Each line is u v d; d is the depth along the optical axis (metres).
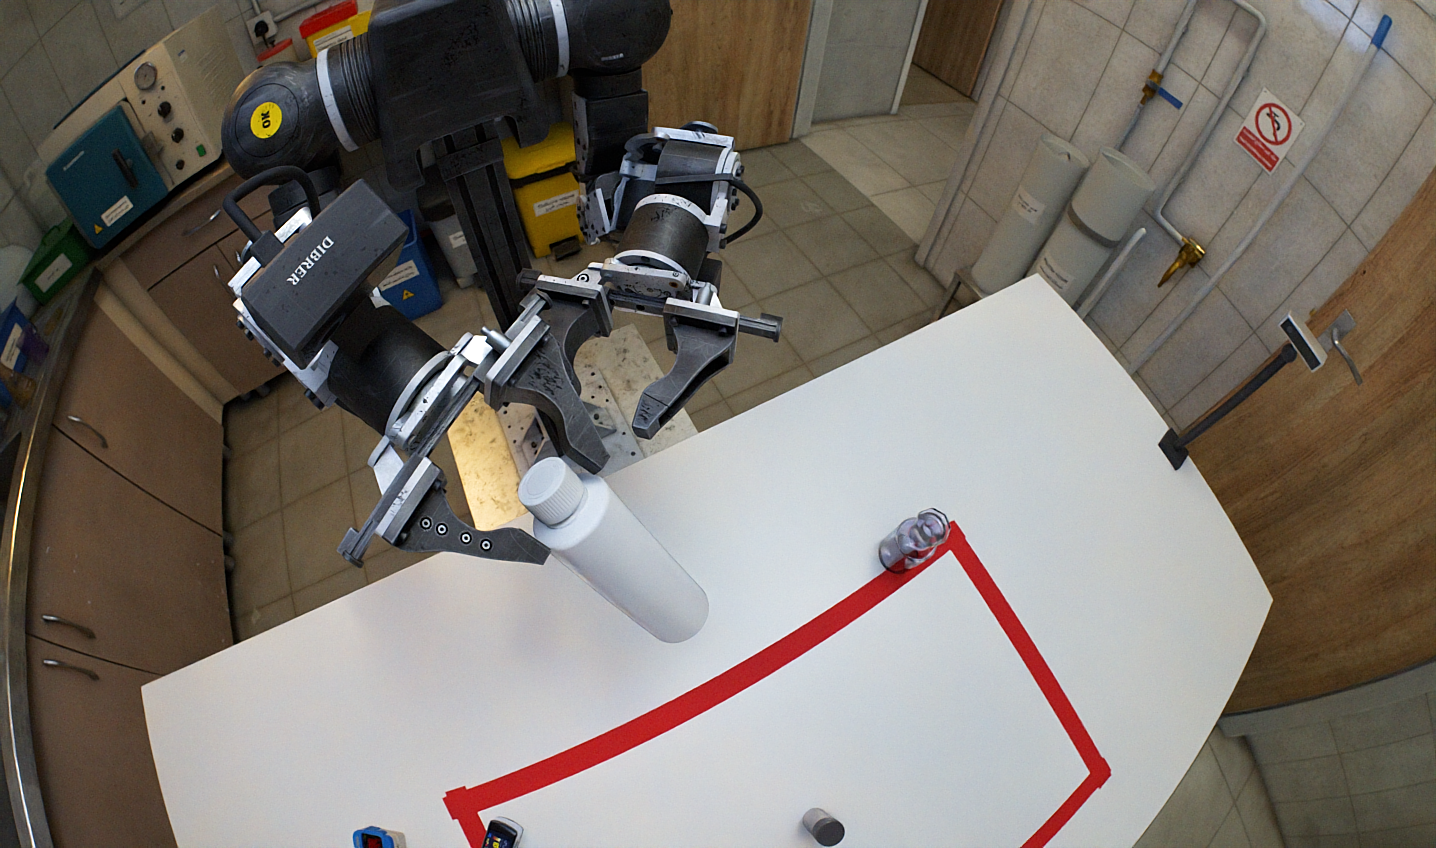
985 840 0.381
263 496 1.248
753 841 0.391
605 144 0.449
